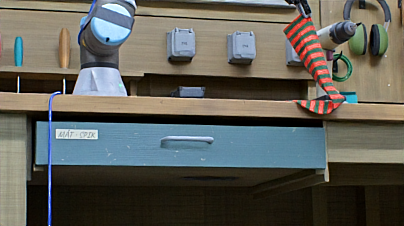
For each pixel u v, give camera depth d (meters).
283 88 3.076
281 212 3.009
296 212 3.021
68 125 2.199
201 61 2.924
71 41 2.835
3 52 2.780
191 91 2.748
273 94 3.064
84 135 2.203
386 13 3.073
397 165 2.997
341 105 2.362
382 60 3.086
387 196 3.105
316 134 2.345
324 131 2.352
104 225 2.866
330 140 2.374
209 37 2.943
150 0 2.939
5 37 2.788
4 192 2.158
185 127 2.267
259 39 2.982
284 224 3.005
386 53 3.093
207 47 2.936
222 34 2.955
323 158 2.340
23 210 2.162
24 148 2.184
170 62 2.899
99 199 2.875
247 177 2.579
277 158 2.311
